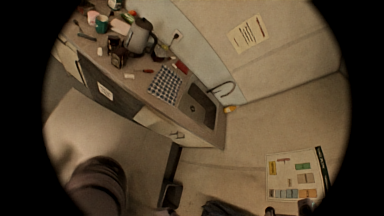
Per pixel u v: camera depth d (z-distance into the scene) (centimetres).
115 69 40.8
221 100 120.8
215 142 90.3
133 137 38.0
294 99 69.5
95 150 24.6
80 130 22.2
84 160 19.3
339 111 33.0
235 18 49.6
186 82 84.1
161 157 44.9
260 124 85.3
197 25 59.6
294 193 34.1
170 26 62.6
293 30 40.5
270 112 83.7
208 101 110.5
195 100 112.9
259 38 55.1
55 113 15.9
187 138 104.1
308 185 30.6
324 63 43.7
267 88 88.0
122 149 32.7
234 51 69.7
